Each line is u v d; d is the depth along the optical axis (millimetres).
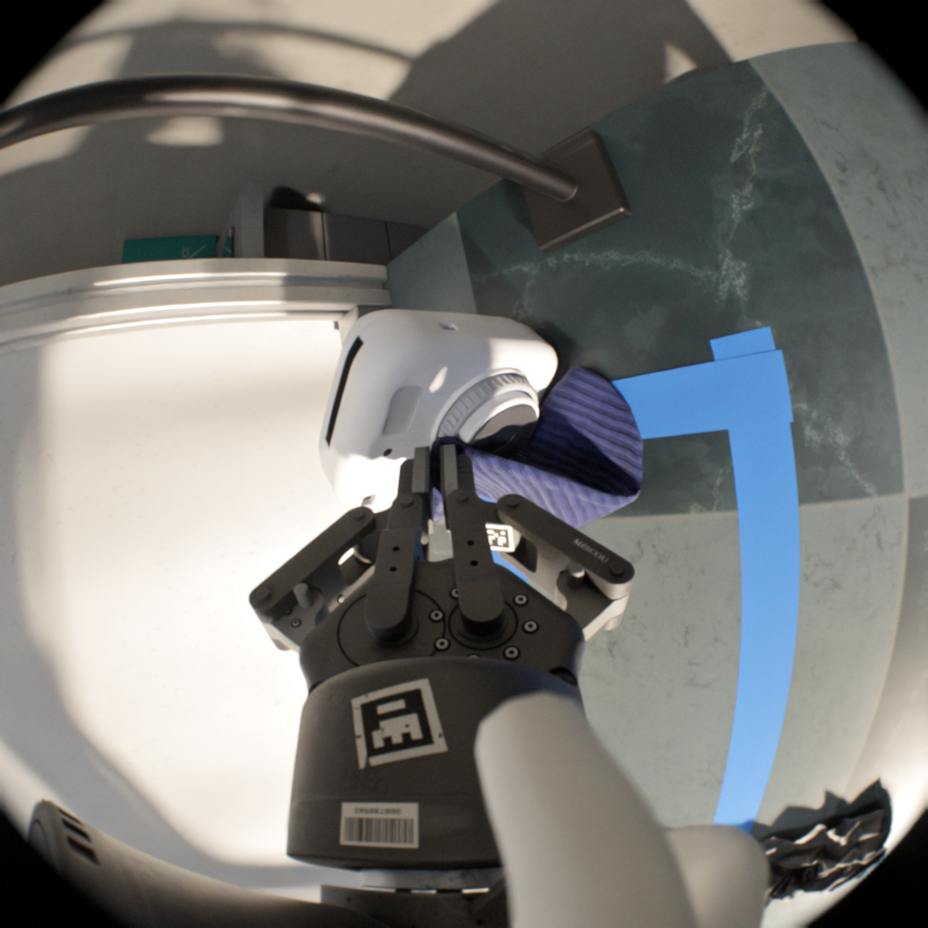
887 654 117
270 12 276
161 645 265
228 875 227
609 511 226
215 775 271
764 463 173
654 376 212
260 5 256
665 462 214
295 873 280
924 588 104
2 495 190
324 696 85
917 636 104
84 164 378
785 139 123
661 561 222
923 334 98
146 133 403
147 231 664
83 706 206
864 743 116
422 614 127
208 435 317
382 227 830
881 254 106
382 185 799
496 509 166
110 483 257
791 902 101
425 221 995
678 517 212
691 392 197
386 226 841
